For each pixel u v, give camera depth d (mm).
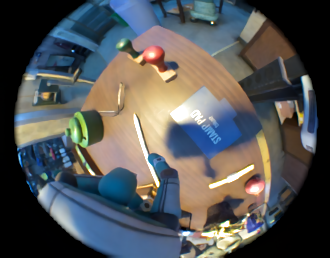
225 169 139
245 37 456
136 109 164
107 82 175
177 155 158
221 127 118
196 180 157
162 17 807
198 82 131
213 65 119
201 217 174
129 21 522
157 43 133
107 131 194
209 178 149
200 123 125
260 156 114
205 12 391
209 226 83
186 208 178
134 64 152
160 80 145
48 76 128
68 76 287
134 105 164
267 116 732
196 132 128
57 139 1415
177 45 126
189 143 150
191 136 131
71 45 702
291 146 364
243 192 130
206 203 160
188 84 136
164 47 132
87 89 421
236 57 730
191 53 124
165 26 858
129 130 175
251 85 280
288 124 422
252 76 260
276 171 671
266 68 146
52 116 159
